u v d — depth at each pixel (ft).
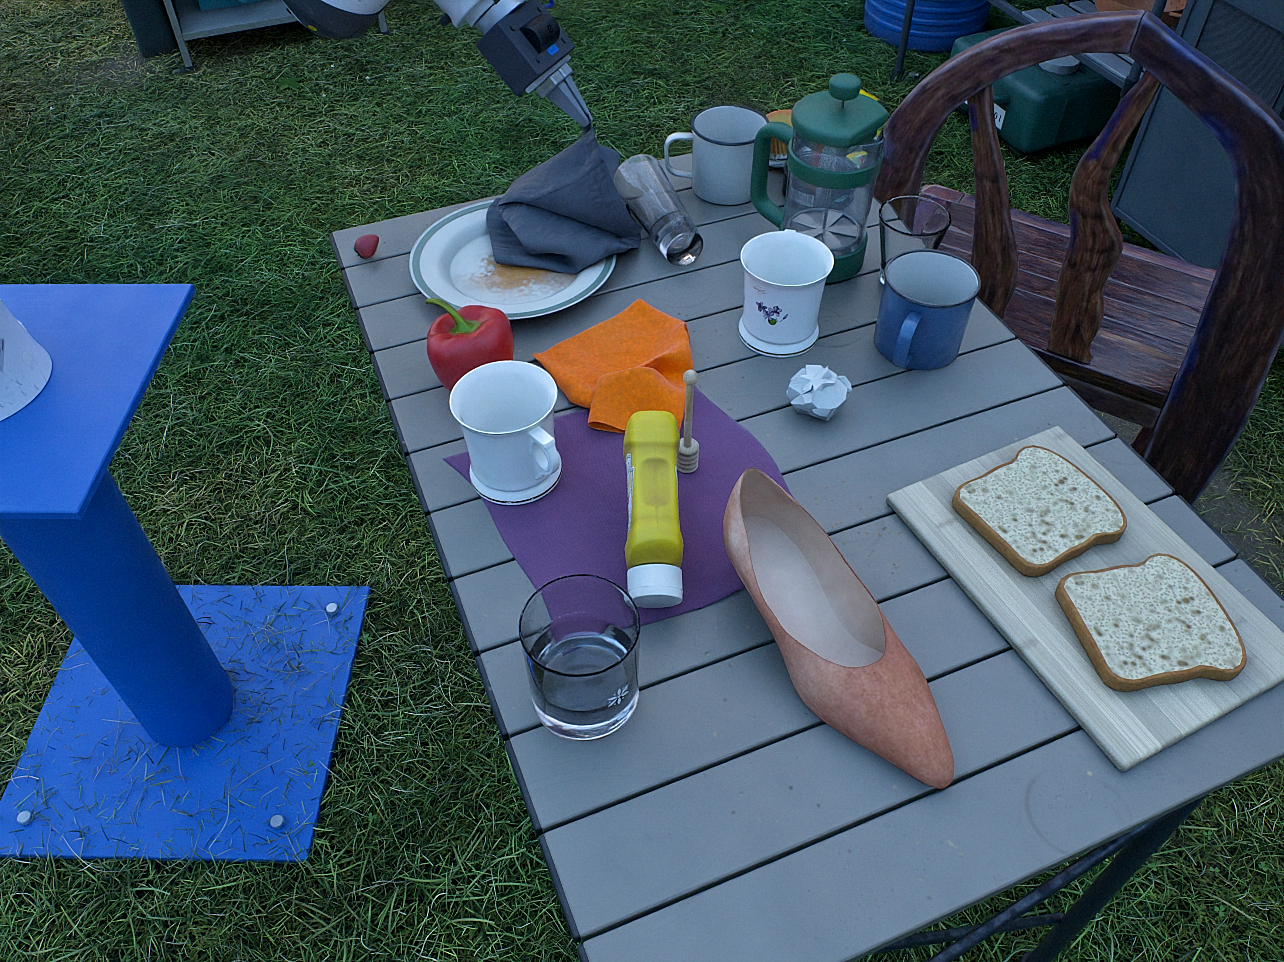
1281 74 5.786
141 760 4.721
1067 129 8.253
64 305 3.621
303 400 6.440
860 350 3.251
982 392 3.116
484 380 2.771
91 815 4.537
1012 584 2.576
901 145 4.182
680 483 2.860
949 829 2.178
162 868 4.412
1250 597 2.589
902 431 3.001
